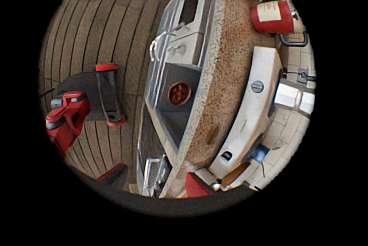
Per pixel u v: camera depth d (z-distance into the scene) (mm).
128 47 873
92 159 845
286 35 376
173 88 578
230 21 177
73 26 561
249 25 214
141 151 813
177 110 644
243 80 237
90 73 630
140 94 1018
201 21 288
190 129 211
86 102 547
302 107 120
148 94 710
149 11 871
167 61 498
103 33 752
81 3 524
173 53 434
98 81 655
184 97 603
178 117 576
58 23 439
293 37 330
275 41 359
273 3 132
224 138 266
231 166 211
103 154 921
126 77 924
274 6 132
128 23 817
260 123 208
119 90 916
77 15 548
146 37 926
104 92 691
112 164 996
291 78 366
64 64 598
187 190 56
